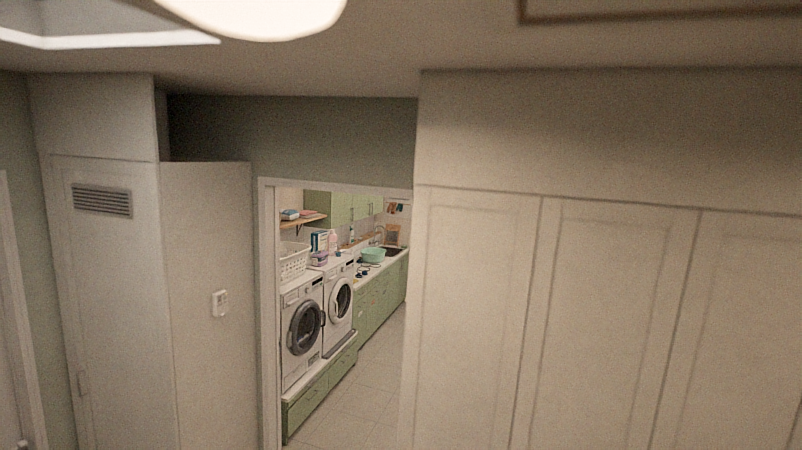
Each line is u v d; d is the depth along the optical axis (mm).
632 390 1187
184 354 1885
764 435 1096
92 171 1753
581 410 1248
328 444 3101
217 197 1967
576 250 1165
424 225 1297
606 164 1095
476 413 1367
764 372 1068
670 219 1069
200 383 2007
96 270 1866
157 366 1853
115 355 1937
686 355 1118
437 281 1324
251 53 1128
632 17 678
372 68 1237
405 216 5882
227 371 2191
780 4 600
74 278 1923
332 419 3390
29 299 1890
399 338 4935
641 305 1136
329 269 3489
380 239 6086
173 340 1814
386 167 1937
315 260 3490
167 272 1741
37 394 1966
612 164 1090
